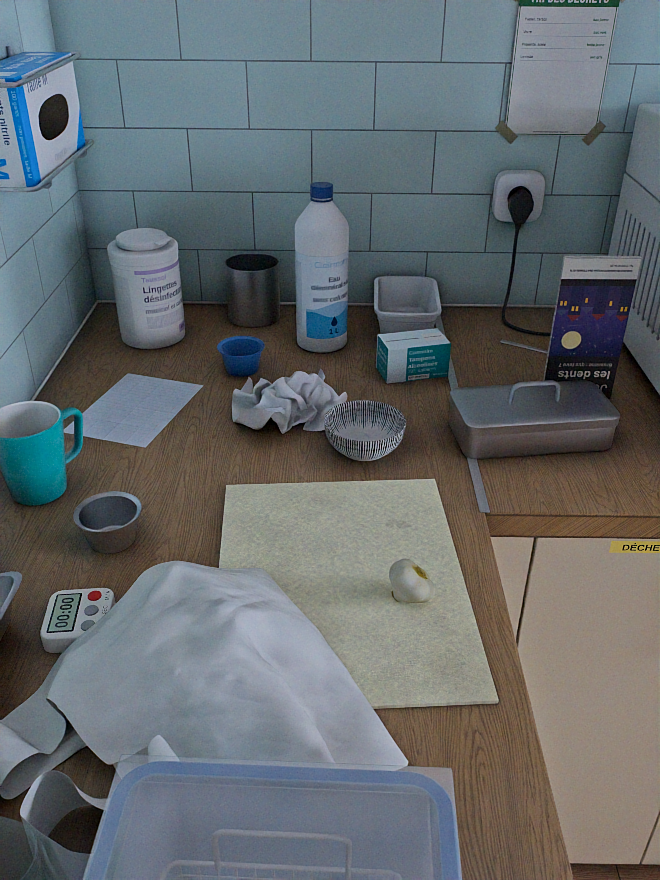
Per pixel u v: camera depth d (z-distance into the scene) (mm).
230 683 638
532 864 584
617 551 1017
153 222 1373
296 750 606
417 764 653
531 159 1311
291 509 931
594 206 1351
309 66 1239
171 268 1246
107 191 1346
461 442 1038
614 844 1365
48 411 945
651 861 1392
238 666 645
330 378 1213
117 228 1380
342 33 1214
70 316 1312
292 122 1284
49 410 944
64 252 1280
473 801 626
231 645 656
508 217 1341
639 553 1019
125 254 1211
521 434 1014
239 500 945
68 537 893
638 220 1226
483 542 890
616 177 1325
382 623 779
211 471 1003
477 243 1387
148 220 1372
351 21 1206
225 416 1116
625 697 1165
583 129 1284
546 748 1229
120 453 1036
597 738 1215
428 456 1035
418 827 524
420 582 779
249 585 762
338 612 791
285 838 500
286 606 759
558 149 1302
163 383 1195
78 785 635
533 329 1367
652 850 1374
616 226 1323
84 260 1381
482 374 1227
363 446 986
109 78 1252
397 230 1377
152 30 1215
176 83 1254
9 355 1070
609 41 1215
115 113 1279
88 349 1291
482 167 1319
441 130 1288
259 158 1314
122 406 1137
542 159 1311
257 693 633
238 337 1240
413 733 678
